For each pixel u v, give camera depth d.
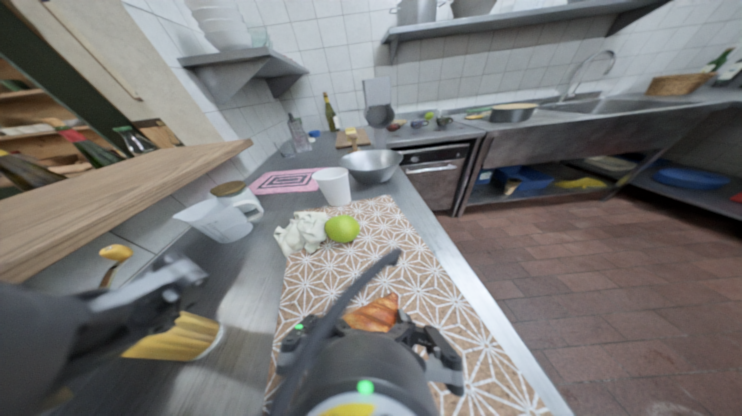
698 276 0.944
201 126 0.645
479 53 1.201
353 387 0.082
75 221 0.253
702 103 0.966
